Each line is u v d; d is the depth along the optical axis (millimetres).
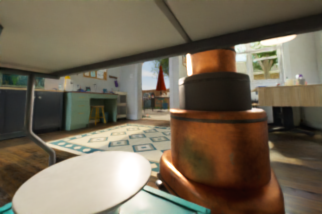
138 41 364
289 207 666
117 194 250
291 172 988
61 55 466
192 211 338
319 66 2923
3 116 1888
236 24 287
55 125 2434
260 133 440
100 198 240
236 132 421
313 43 3043
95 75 3636
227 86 478
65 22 274
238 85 484
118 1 218
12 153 1417
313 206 671
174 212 335
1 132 1865
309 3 227
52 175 317
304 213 630
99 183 284
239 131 422
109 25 286
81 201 233
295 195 749
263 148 442
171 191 518
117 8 234
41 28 295
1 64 567
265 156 445
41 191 261
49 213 209
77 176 312
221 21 276
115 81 4180
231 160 415
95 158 411
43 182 290
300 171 1001
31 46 389
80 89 3147
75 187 272
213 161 428
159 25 288
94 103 3560
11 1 216
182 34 334
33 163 1178
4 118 1900
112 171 333
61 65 591
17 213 210
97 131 2420
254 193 391
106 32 315
